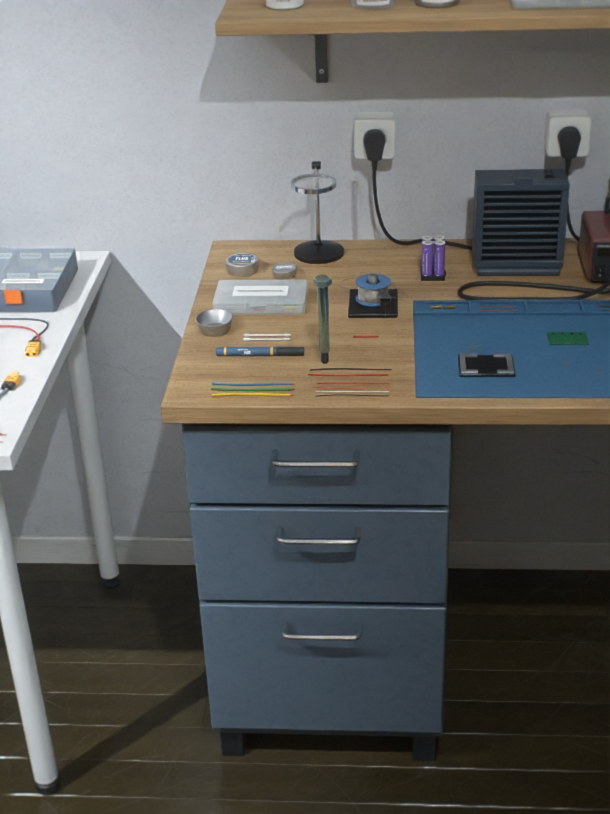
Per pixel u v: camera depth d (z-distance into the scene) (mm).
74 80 2126
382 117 2095
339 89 2105
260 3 1962
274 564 1914
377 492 1831
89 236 2278
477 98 2098
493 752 2172
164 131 2164
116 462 2539
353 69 2086
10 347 1966
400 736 2212
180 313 2349
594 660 2362
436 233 2231
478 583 2572
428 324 1935
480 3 1911
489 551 2589
